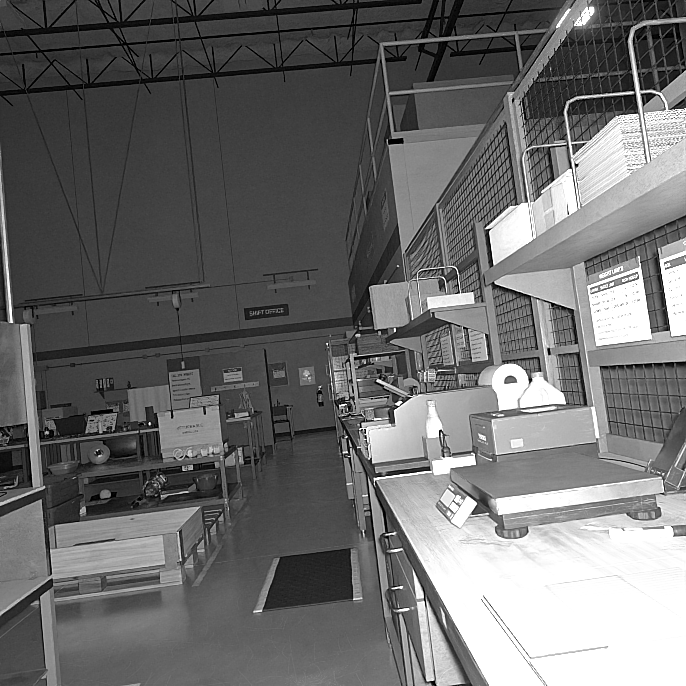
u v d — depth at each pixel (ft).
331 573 11.351
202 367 33.701
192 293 43.447
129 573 12.855
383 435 6.132
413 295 10.973
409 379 14.958
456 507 3.570
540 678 1.814
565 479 3.557
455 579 2.767
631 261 4.720
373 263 26.122
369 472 6.275
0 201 7.583
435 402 6.030
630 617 2.122
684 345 4.171
